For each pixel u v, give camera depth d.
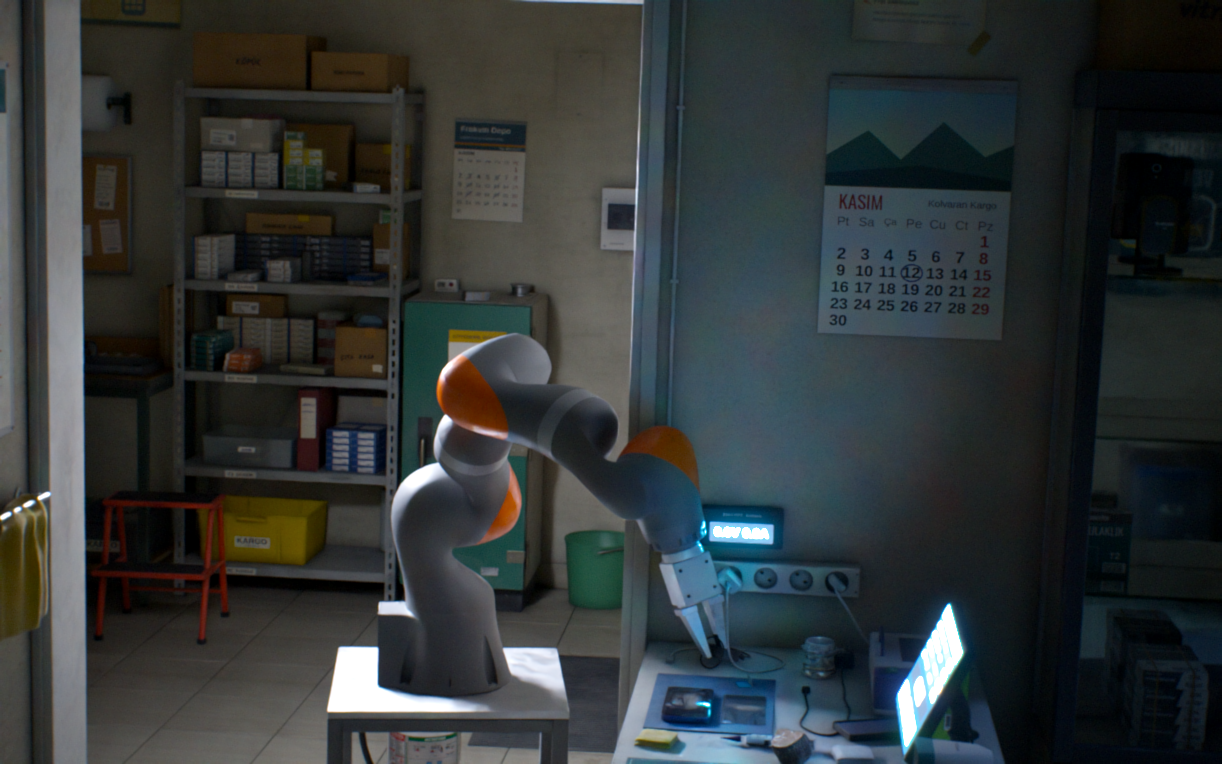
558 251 7.146
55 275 3.402
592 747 5.547
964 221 3.205
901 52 3.179
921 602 3.313
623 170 7.079
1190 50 2.911
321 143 7.017
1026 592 3.293
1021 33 3.156
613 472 3.142
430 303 6.766
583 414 3.246
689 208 3.250
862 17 3.171
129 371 6.843
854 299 3.241
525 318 6.741
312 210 7.211
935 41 3.170
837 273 3.238
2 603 3.175
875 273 3.232
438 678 3.692
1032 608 3.296
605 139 7.068
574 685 6.122
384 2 7.071
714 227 3.251
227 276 6.890
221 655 6.341
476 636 3.721
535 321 6.853
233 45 6.772
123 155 7.231
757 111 3.216
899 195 3.209
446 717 3.605
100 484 7.450
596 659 6.408
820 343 3.263
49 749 3.500
